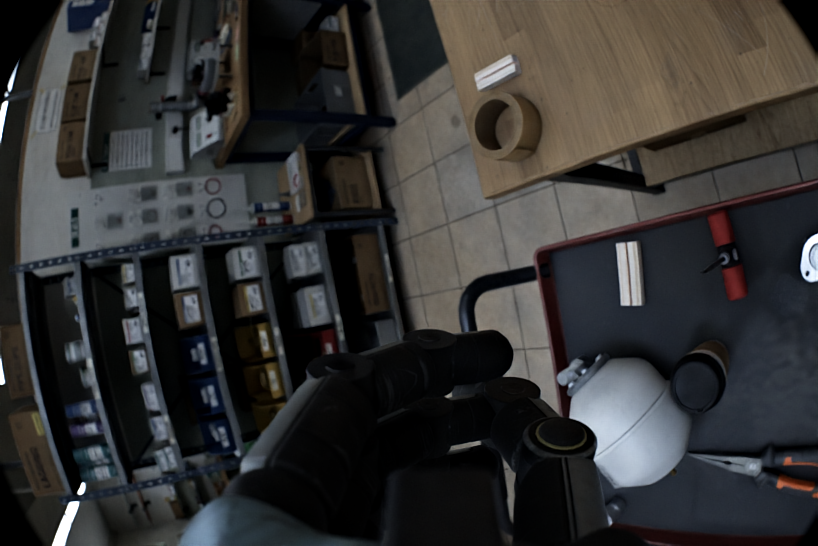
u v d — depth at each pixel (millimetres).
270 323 1727
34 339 1124
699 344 420
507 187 607
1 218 2068
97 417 1266
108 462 1246
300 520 71
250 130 2138
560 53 486
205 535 54
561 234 1445
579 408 437
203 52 1813
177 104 1756
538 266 576
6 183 2146
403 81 1987
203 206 1904
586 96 474
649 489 483
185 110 1813
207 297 1547
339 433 101
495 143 600
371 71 2199
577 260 552
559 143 523
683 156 873
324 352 1972
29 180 1285
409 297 2219
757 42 270
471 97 629
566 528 92
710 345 369
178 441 1676
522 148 538
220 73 1841
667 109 391
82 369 1198
